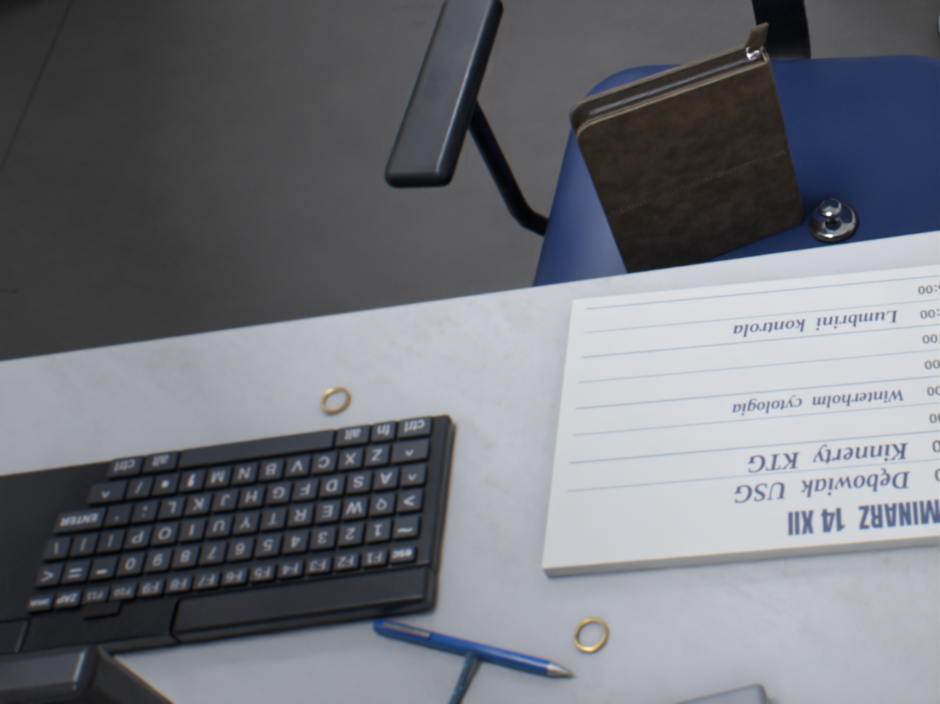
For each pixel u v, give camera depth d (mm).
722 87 1243
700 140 1279
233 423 1024
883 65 1559
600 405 983
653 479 939
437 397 1019
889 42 2251
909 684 843
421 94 1327
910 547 901
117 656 912
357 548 930
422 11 2432
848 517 905
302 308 2021
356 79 2334
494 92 2276
